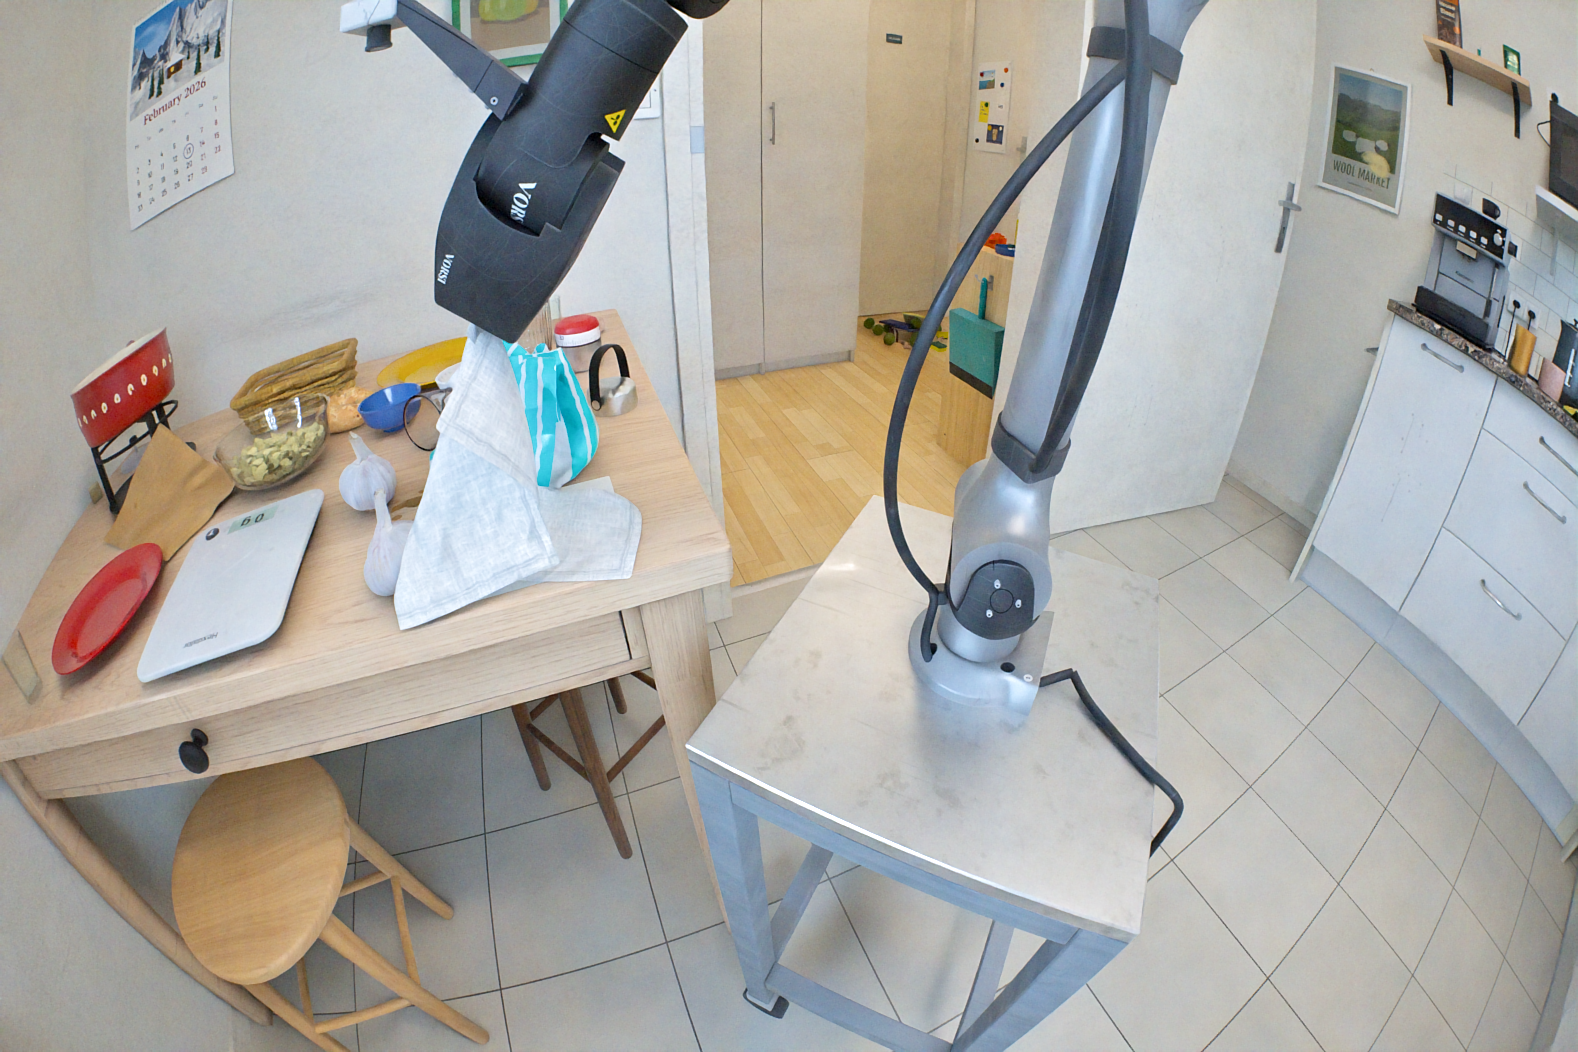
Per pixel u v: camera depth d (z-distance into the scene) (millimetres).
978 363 1840
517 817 997
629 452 554
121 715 241
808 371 2844
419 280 824
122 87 302
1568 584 673
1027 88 2601
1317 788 1013
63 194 271
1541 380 728
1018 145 2792
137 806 469
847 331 2850
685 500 488
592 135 287
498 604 378
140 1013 238
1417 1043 471
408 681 408
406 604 347
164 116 410
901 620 487
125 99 322
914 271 3644
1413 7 807
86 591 301
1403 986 589
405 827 938
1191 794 1050
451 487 350
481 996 718
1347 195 1394
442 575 355
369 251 759
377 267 778
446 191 777
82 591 297
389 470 464
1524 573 826
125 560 351
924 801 354
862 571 538
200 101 450
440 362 776
